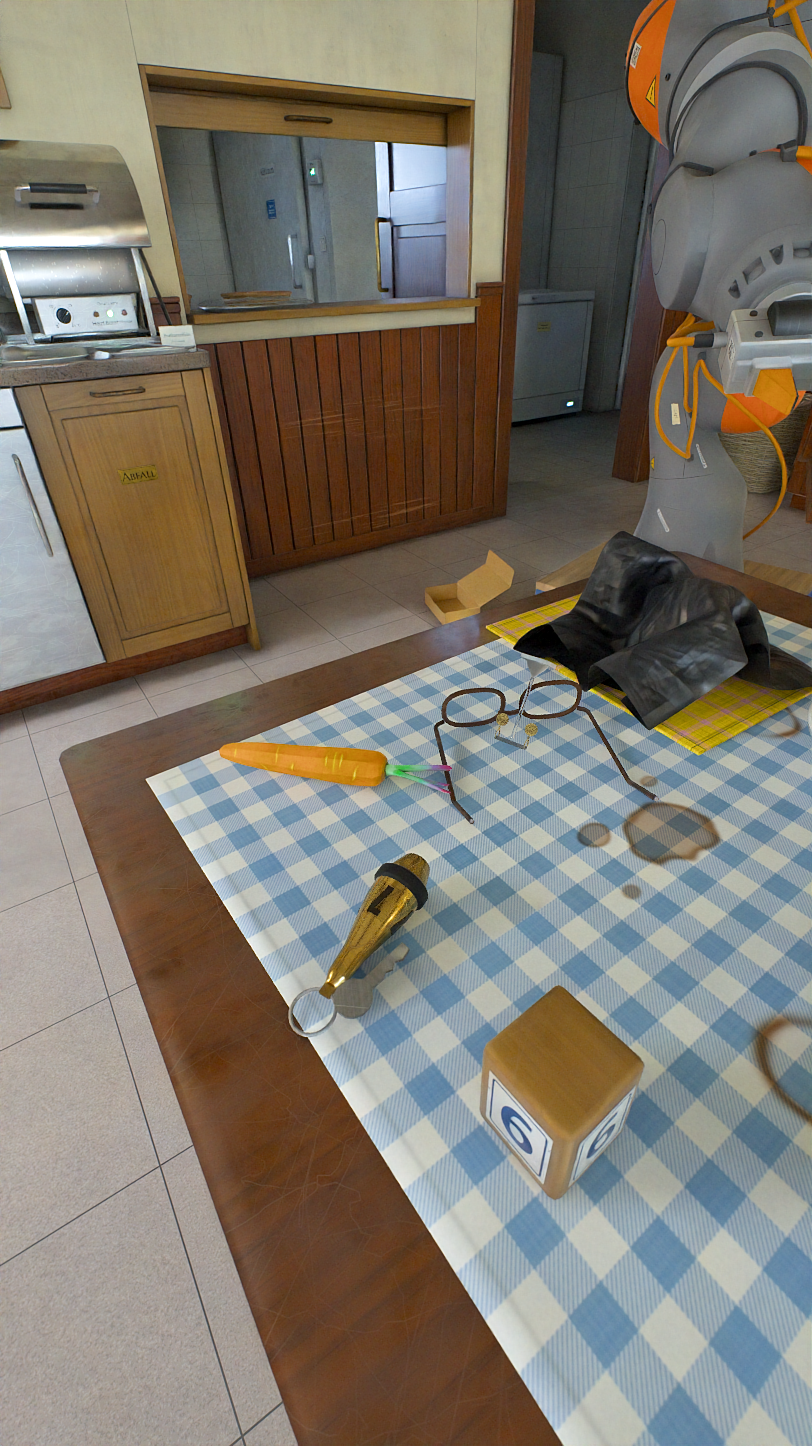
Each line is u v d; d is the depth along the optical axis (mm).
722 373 555
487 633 720
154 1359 801
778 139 642
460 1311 258
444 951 391
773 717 580
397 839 467
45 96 1788
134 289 1728
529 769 528
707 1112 315
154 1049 1117
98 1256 885
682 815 481
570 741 557
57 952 1279
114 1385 783
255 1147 307
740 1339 249
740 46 641
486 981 374
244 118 2180
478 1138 308
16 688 1950
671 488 1154
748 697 601
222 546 2018
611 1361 245
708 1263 268
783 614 744
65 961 1262
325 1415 235
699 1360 245
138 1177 961
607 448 4501
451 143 2523
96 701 2013
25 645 1817
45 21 1724
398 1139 308
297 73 2066
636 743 553
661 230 613
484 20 2282
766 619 734
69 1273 871
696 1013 356
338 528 2883
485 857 451
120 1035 1139
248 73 2000
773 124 633
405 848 460
